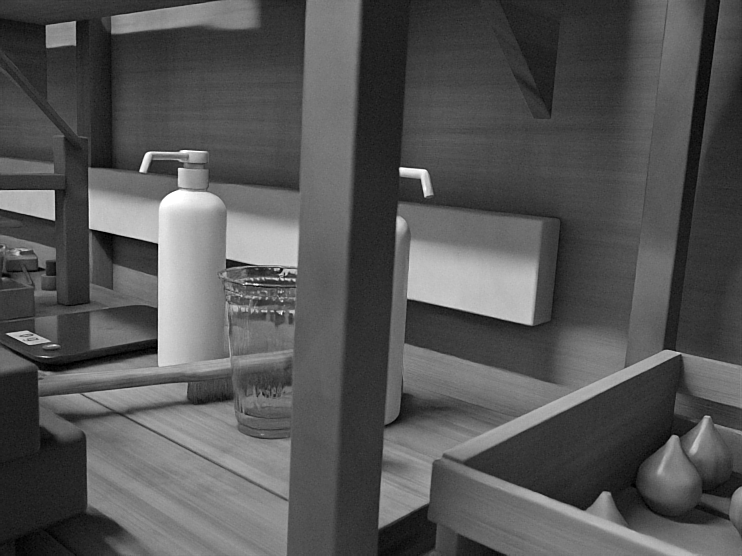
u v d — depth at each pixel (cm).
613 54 65.8
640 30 64.0
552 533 29.7
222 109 102.8
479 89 75.2
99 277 124.7
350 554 31.8
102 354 81.1
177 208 73.6
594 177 68.0
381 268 30.4
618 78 65.7
